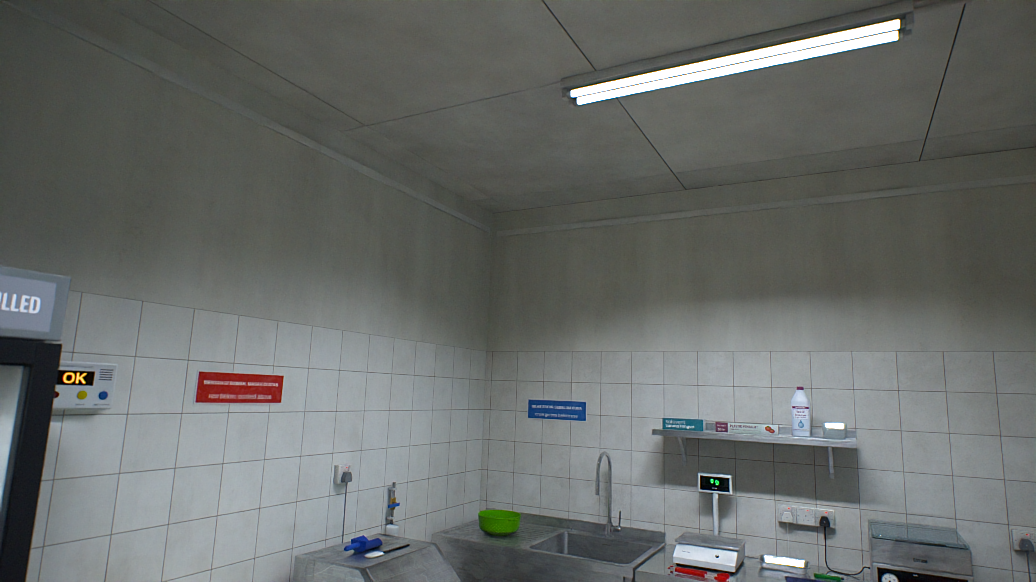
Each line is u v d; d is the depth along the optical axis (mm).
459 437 3941
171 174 2313
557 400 3969
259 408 2613
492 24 2158
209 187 2451
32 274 1349
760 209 3552
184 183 2358
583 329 3968
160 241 2264
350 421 3086
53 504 1924
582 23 2134
